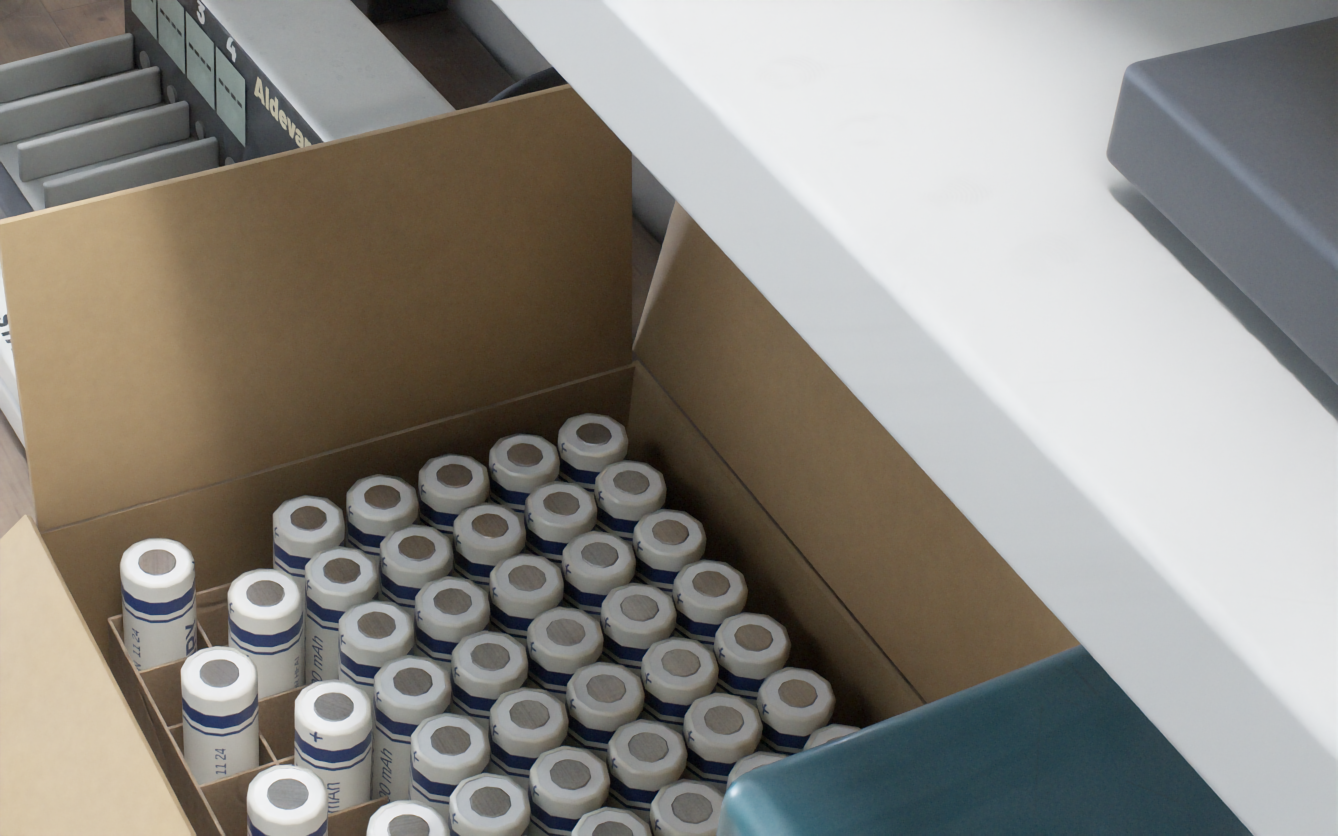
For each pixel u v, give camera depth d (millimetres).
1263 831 264
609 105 373
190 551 729
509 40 1081
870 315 319
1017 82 351
